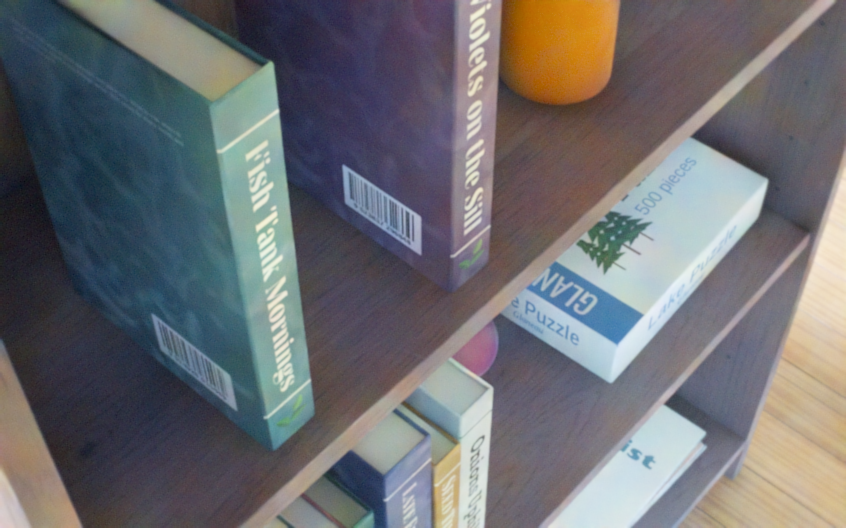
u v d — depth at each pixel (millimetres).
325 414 619
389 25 565
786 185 1146
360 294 667
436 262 658
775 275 1132
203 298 546
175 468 599
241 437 610
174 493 590
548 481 989
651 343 1075
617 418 1027
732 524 1446
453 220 624
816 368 1587
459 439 783
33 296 665
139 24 470
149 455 603
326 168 680
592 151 735
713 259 1113
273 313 539
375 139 629
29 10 495
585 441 1013
